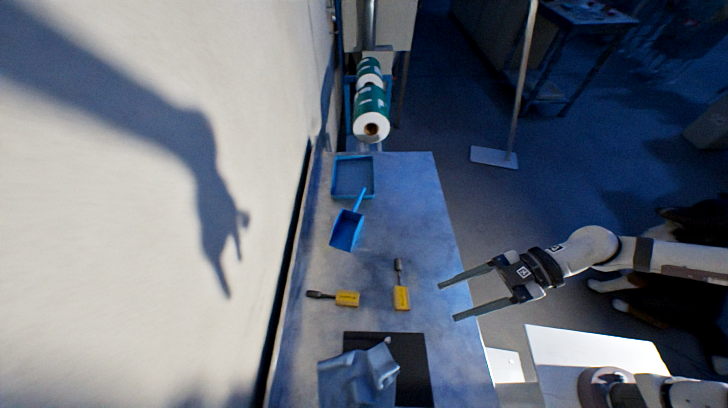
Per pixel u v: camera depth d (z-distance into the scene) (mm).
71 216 199
